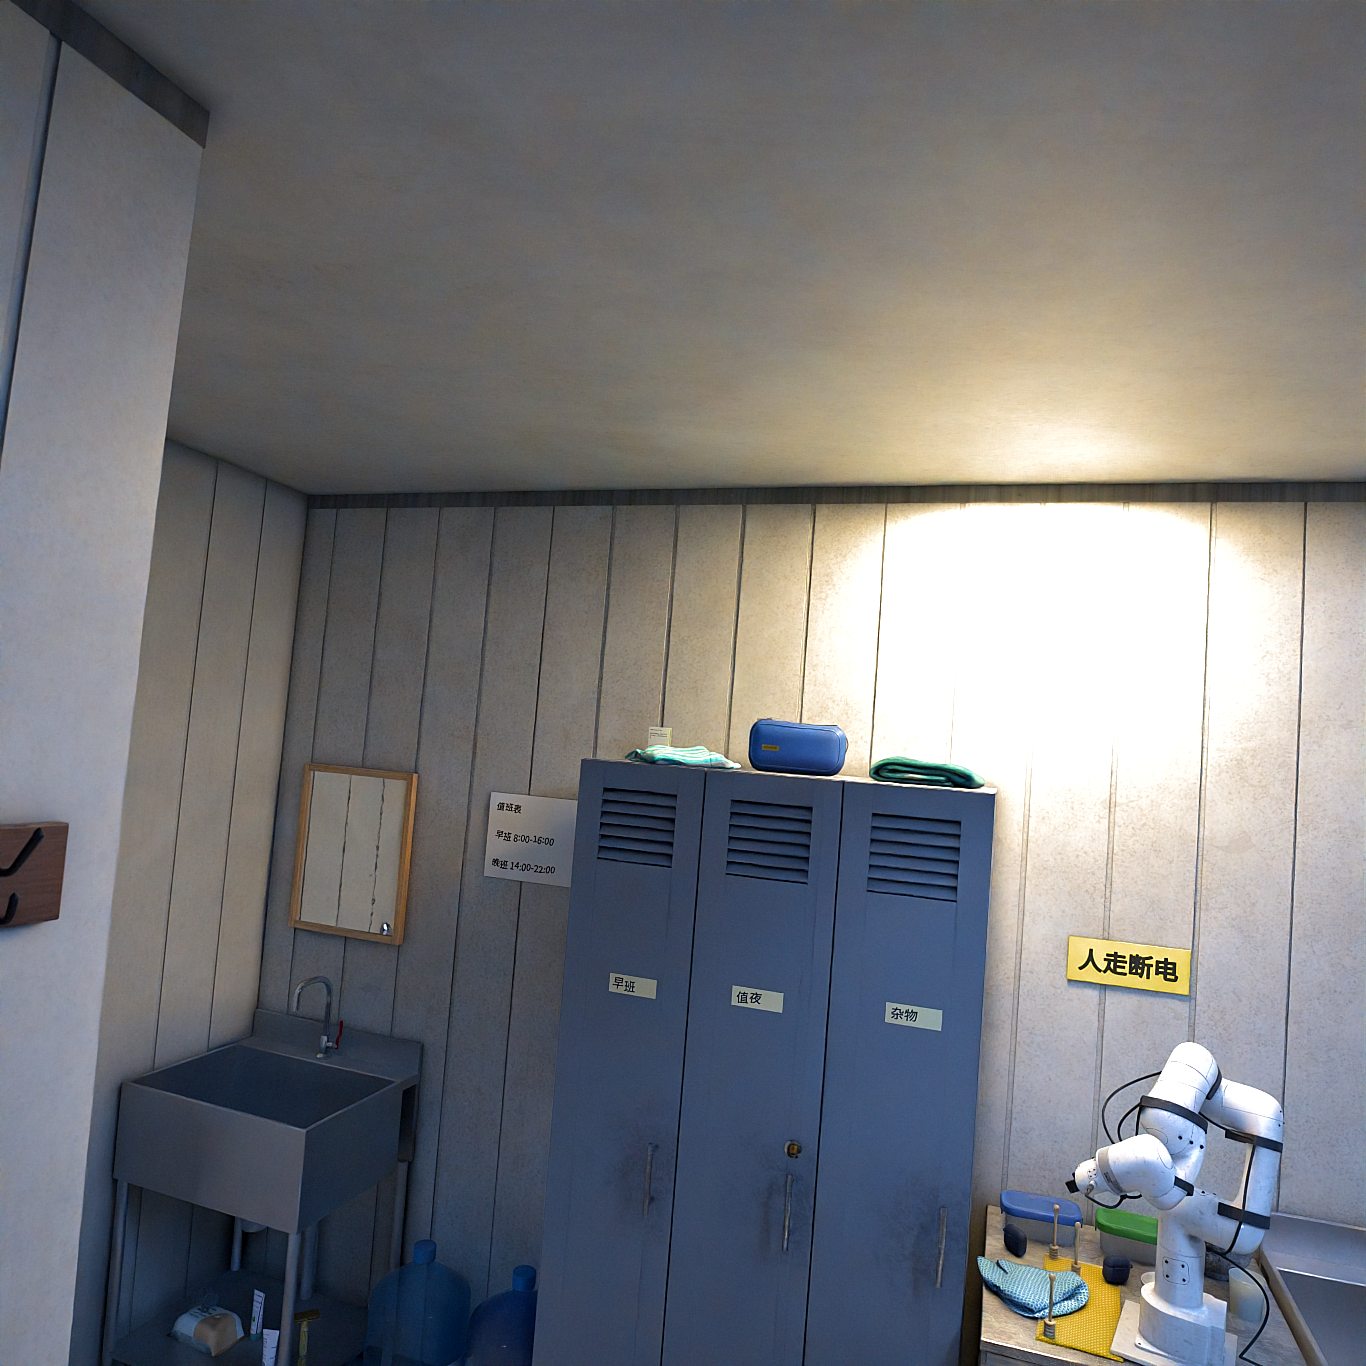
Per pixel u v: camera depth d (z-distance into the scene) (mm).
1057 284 1358
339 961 2843
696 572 2589
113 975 2433
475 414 2128
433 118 1090
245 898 2858
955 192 1157
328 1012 2768
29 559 933
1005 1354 1670
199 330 1760
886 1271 1853
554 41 952
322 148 1163
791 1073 1946
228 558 2730
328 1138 2347
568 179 1194
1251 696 2139
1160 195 1127
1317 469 2046
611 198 1230
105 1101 2425
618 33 935
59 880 959
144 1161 2411
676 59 966
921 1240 1838
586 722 2654
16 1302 951
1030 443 2036
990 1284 1842
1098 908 2201
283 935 2915
